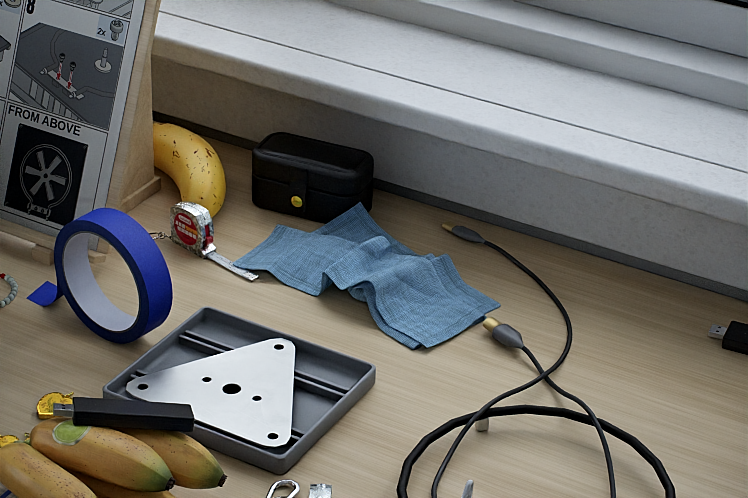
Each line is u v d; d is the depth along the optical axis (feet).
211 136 5.280
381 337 4.396
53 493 3.551
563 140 4.554
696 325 4.493
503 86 4.814
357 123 4.931
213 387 4.117
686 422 4.138
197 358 4.268
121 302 4.491
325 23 5.130
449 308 4.494
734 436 4.098
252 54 4.933
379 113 4.746
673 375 4.300
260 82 4.903
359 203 4.813
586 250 4.787
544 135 4.575
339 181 4.769
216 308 4.482
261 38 5.030
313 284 4.577
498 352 4.358
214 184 4.817
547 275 4.673
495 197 4.807
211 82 5.131
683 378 4.290
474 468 3.962
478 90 4.788
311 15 5.176
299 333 4.398
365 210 4.828
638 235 4.632
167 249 4.719
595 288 4.626
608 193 4.622
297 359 4.279
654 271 4.708
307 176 4.799
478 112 4.674
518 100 4.744
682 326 4.486
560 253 4.772
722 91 4.752
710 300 4.596
